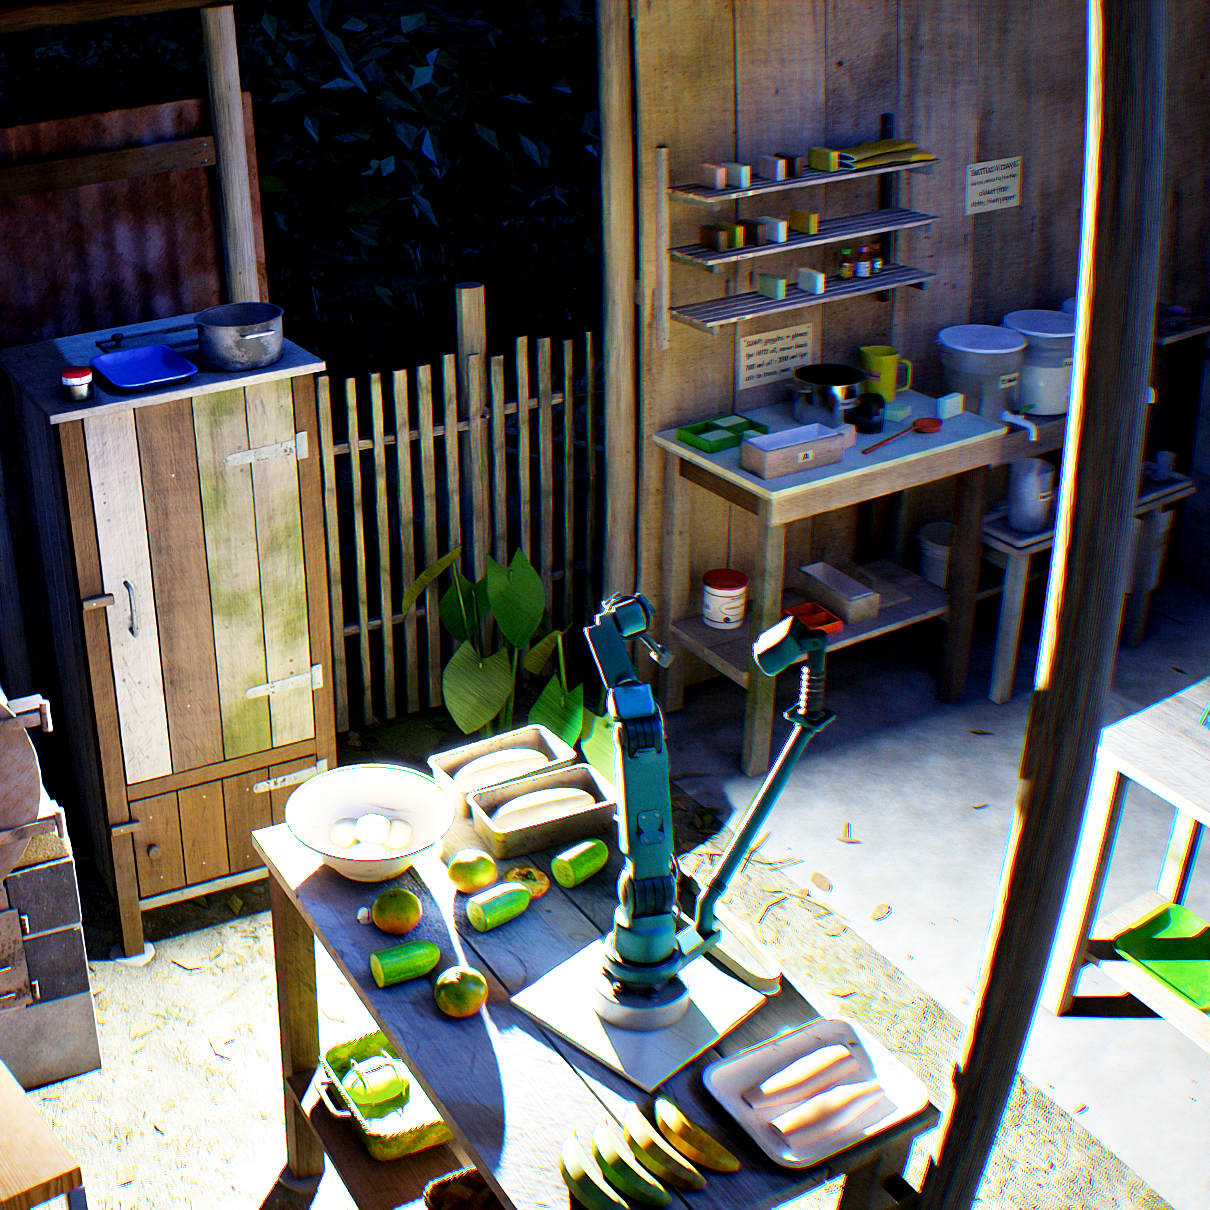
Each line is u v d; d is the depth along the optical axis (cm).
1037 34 409.9
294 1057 276.2
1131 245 124.9
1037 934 149.9
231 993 346.4
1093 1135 248.7
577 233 607.4
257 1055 325.0
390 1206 241.7
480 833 254.5
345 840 254.9
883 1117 177.5
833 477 367.7
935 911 327.5
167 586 335.2
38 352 361.4
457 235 640.0
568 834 249.0
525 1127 190.9
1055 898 148.3
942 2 397.7
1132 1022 274.4
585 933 227.2
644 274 397.2
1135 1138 243.3
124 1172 296.2
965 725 398.0
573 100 773.4
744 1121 180.9
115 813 349.6
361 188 662.6
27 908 310.0
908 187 412.3
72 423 318.8
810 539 439.5
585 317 759.4
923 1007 298.6
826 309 416.5
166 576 334.4
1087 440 133.2
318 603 346.5
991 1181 247.2
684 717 429.6
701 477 398.3
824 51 391.8
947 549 423.8
